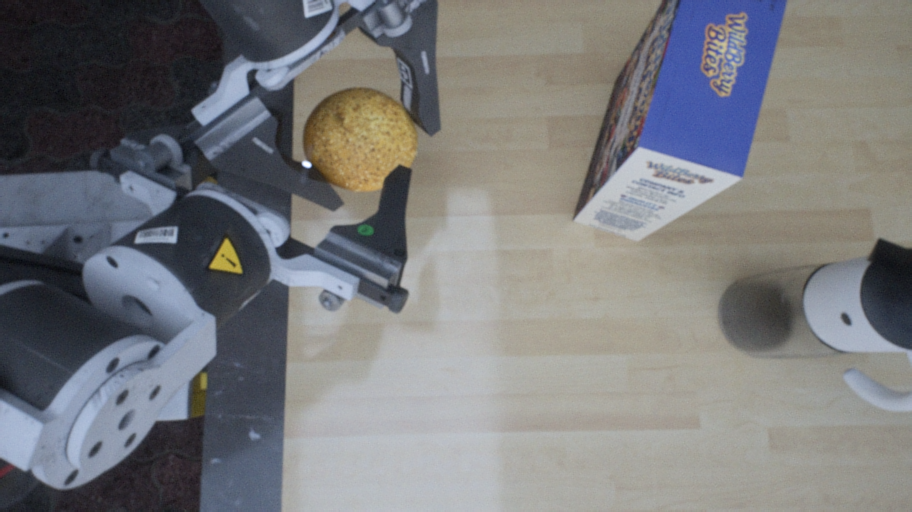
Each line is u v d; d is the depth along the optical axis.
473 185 0.547
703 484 0.499
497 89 0.564
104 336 0.210
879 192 0.544
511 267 0.533
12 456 0.187
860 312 0.345
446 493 0.499
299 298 0.529
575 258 0.534
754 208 0.542
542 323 0.524
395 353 0.520
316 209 0.544
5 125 1.424
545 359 0.518
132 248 0.242
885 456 0.503
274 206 0.547
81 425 0.197
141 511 1.266
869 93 0.562
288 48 0.299
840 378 0.514
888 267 0.343
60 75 1.448
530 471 0.502
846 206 0.542
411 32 0.345
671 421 0.509
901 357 0.517
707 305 0.526
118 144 1.416
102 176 0.905
